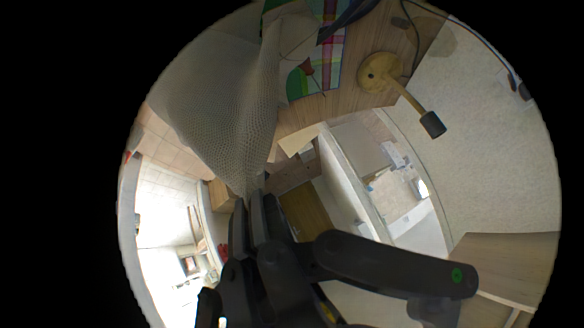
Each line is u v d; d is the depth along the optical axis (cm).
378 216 125.6
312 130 92.1
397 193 321.0
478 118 11.0
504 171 10.1
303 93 17.5
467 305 20.4
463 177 23.4
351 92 21.9
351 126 161.4
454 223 32.4
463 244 24.6
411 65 14.2
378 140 274.9
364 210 127.7
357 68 15.0
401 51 10.1
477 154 16.2
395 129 38.8
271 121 5.5
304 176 278.8
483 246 17.2
